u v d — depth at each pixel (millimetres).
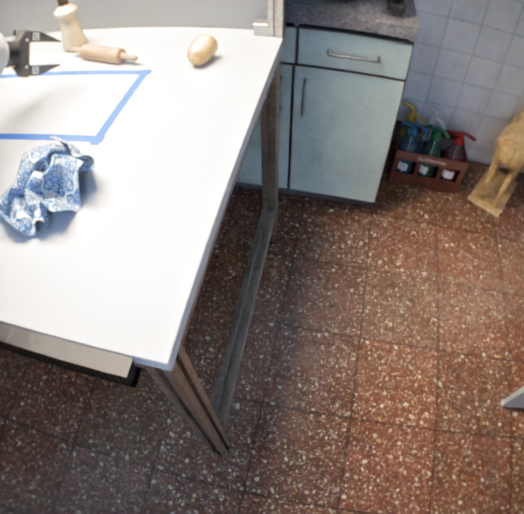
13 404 1349
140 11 1036
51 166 652
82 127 813
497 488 1200
